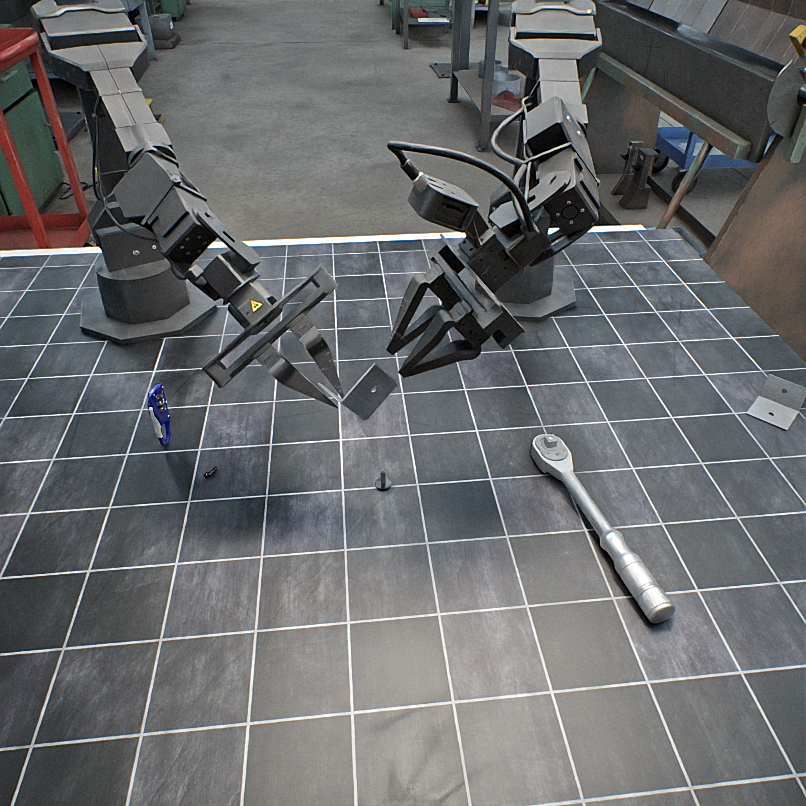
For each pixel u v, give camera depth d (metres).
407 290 0.638
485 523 0.715
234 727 0.543
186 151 3.838
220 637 0.607
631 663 0.589
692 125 1.797
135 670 0.581
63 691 0.566
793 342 1.933
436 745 0.533
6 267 1.172
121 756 0.525
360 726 0.544
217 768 0.518
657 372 0.935
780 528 0.712
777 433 0.834
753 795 0.505
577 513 0.727
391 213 3.152
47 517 0.718
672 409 0.870
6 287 1.116
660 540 0.698
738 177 3.555
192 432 0.829
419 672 0.581
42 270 1.164
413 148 0.498
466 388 0.903
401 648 0.599
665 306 1.078
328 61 5.701
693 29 2.023
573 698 0.564
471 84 4.297
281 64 5.602
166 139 0.658
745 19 1.671
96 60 0.690
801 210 1.664
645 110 2.740
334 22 7.202
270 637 0.607
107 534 0.700
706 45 1.832
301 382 0.630
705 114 1.795
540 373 0.931
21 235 2.570
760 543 0.696
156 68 5.462
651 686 0.572
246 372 0.929
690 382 0.917
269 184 3.437
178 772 0.516
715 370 0.939
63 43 0.702
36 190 3.018
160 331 0.994
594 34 0.740
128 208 0.635
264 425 0.840
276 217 3.108
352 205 3.226
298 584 0.653
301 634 0.610
